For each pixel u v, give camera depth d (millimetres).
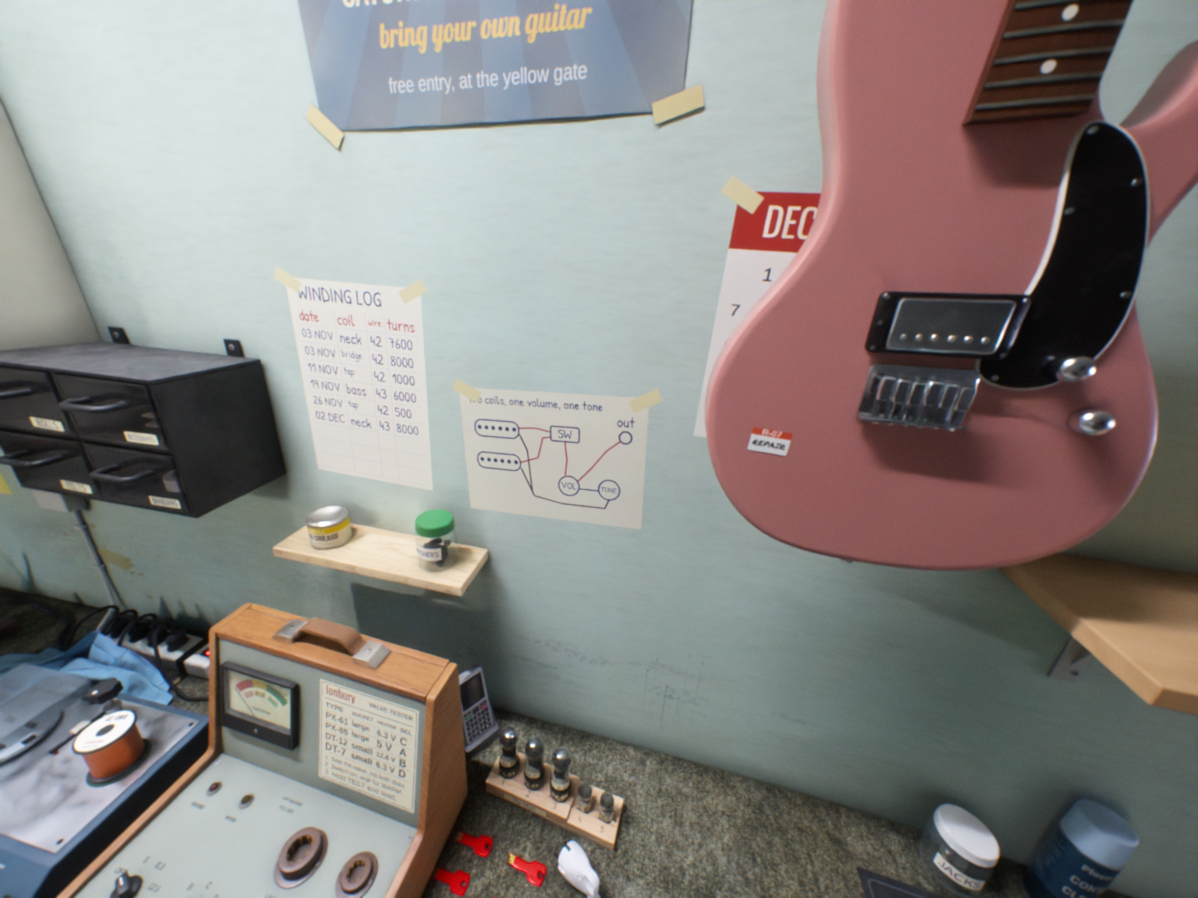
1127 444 343
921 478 384
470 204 525
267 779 636
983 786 638
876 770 675
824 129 341
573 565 677
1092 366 317
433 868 611
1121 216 300
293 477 756
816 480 406
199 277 656
